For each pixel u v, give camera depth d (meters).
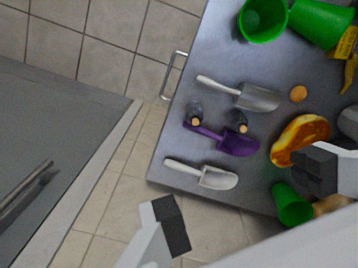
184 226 0.084
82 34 1.333
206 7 0.491
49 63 1.397
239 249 0.633
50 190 0.591
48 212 0.532
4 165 0.613
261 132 0.605
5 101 0.909
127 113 1.199
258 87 0.525
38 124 0.844
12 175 0.592
